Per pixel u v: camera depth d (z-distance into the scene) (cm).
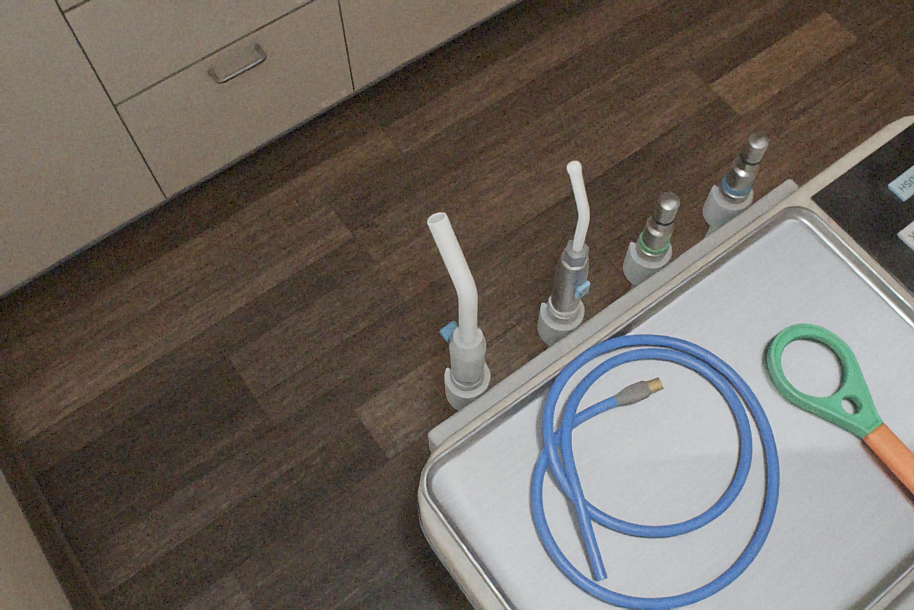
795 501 58.8
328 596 152.2
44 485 160.6
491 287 177.8
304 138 193.6
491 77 200.8
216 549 155.7
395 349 172.1
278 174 189.6
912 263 66.6
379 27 175.1
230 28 151.0
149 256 181.1
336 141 193.3
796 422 61.2
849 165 70.8
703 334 64.1
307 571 154.0
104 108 147.0
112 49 138.8
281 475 161.4
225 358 171.3
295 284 178.2
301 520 157.9
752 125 195.0
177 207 186.1
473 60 202.9
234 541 156.3
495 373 169.9
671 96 198.4
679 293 65.4
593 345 62.5
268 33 157.5
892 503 58.7
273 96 171.3
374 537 156.6
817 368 62.9
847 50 204.3
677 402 61.8
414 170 189.9
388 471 161.7
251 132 175.4
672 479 59.5
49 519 157.0
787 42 205.3
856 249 67.4
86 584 152.5
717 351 63.5
